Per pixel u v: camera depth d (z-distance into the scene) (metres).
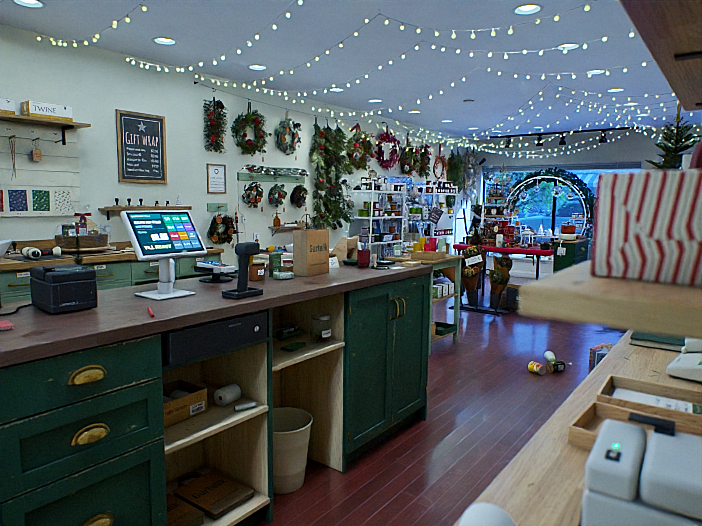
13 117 3.372
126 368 1.471
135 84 4.227
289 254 5.082
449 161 8.692
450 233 8.240
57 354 1.310
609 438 0.563
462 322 5.450
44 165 3.709
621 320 0.356
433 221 7.532
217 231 5.016
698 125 7.550
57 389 1.323
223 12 3.190
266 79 4.962
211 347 1.706
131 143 4.229
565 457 0.774
